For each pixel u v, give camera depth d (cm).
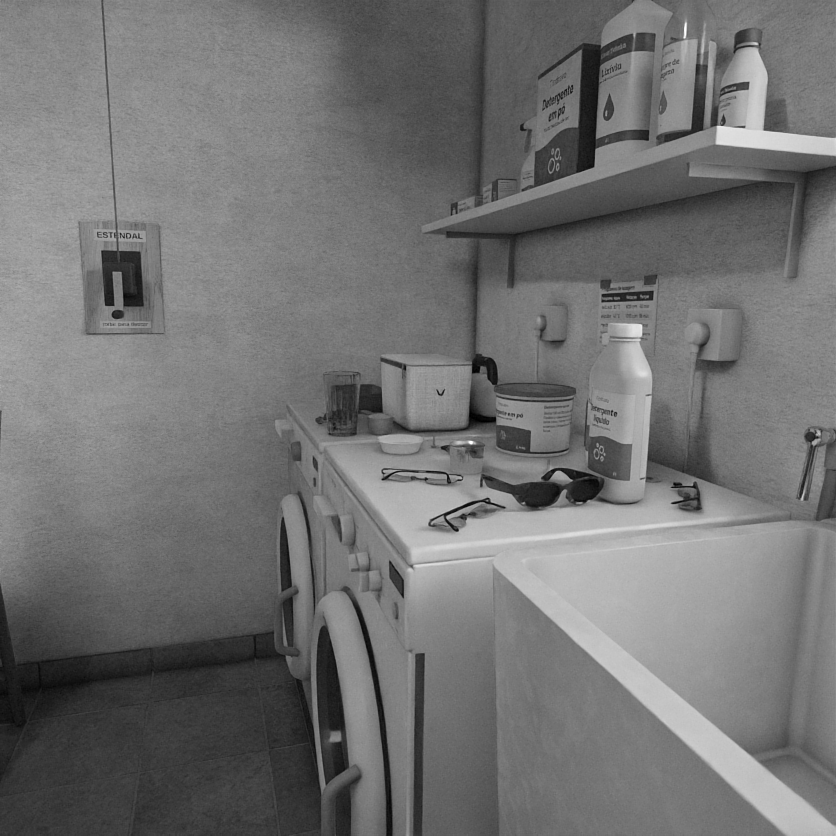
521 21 183.4
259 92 191.9
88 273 186.5
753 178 96.5
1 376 184.9
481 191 214.3
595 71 122.3
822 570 84.5
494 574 71.2
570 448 133.9
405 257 212.3
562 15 162.9
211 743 177.1
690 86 99.9
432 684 82.1
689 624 80.9
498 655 71.6
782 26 102.2
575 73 123.8
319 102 197.1
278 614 148.5
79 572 199.5
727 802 39.3
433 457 124.5
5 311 182.6
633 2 112.1
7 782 161.9
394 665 87.2
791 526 84.8
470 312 221.8
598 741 53.0
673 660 80.9
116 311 172.5
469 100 209.9
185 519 206.0
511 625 67.7
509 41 190.9
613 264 146.9
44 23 174.2
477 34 207.2
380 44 199.4
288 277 202.9
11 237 180.1
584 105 122.8
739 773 39.8
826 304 96.9
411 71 203.3
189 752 173.5
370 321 212.5
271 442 209.7
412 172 208.5
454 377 147.8
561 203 132.7
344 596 111.9
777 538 83.2
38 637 199.2
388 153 205.4
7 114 175.2
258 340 203.4
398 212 209.3
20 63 174.2
